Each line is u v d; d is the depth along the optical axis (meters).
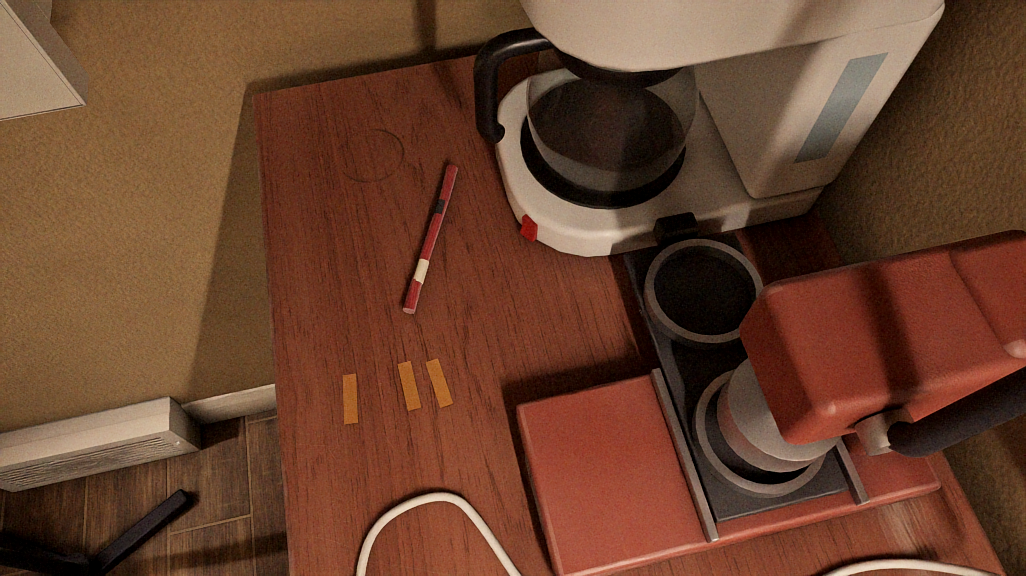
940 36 0.451
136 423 1.256
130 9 0.605
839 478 0.454
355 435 0.509
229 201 0.852
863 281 0.332
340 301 0.560
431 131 0.638
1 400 1.153
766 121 0.495
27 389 1.141
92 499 1.335
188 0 0.610
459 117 0.646
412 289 0.553
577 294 0.560
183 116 0.721
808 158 0.509
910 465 0.465
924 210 0.499
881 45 0.418
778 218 0.581
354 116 0.648
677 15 0.361
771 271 0.568
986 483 0.494
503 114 0.600
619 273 0.568
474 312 0.554
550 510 0.454
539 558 0.469
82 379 1.153
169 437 1.280
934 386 0.309
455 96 0.657
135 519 1.318
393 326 0.549
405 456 0.502
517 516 0.482
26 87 0.450
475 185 0.610
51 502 1.334
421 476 0.495
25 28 0.415
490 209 0.599
